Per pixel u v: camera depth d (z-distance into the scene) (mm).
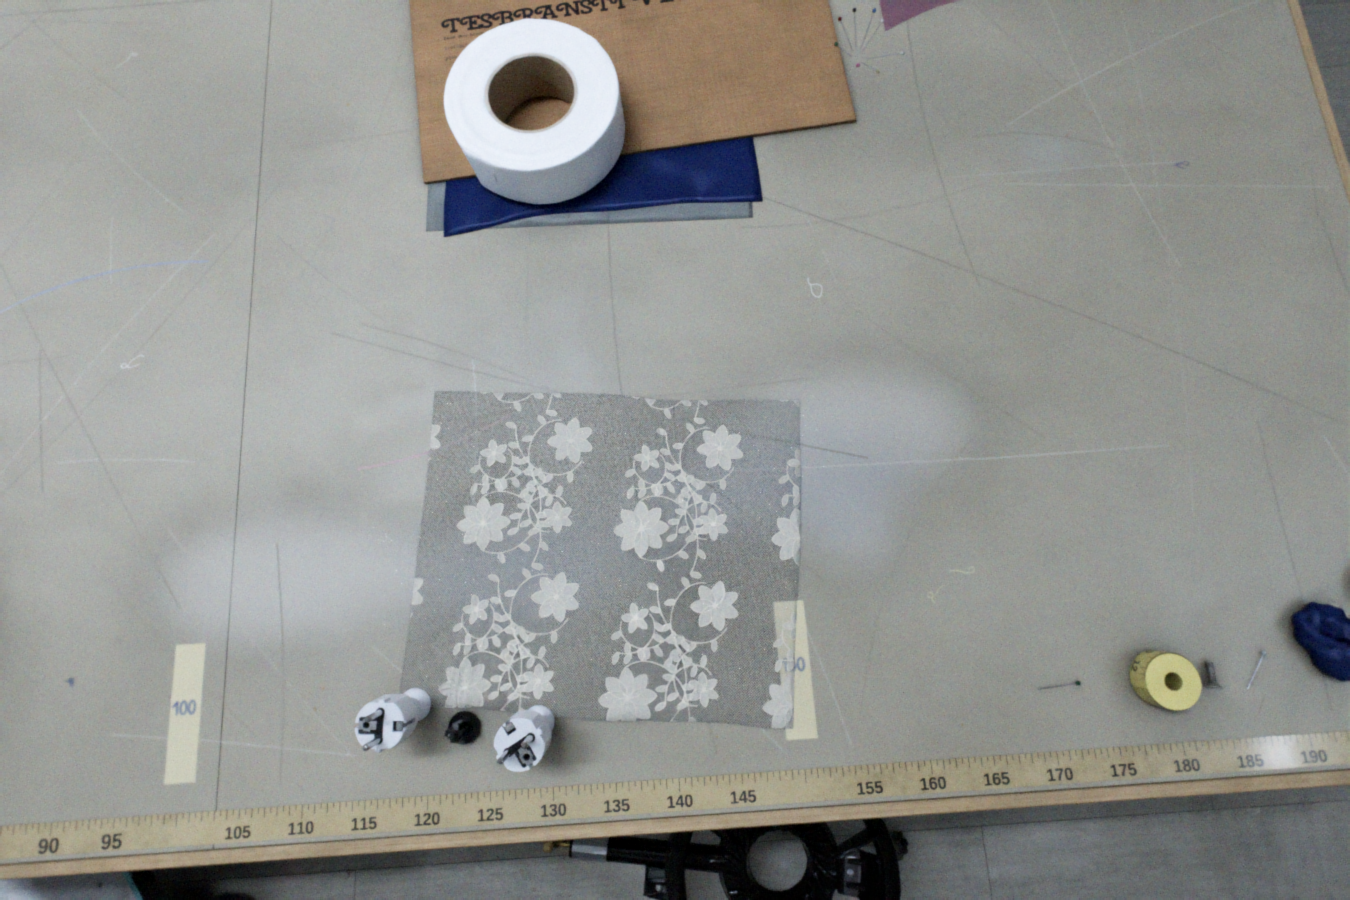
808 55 638
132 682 534
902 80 636
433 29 652
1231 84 629
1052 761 510
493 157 561
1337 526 543
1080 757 511
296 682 532
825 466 561
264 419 577
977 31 646
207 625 542
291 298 600
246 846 508
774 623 535
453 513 558
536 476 563
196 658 537
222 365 588
